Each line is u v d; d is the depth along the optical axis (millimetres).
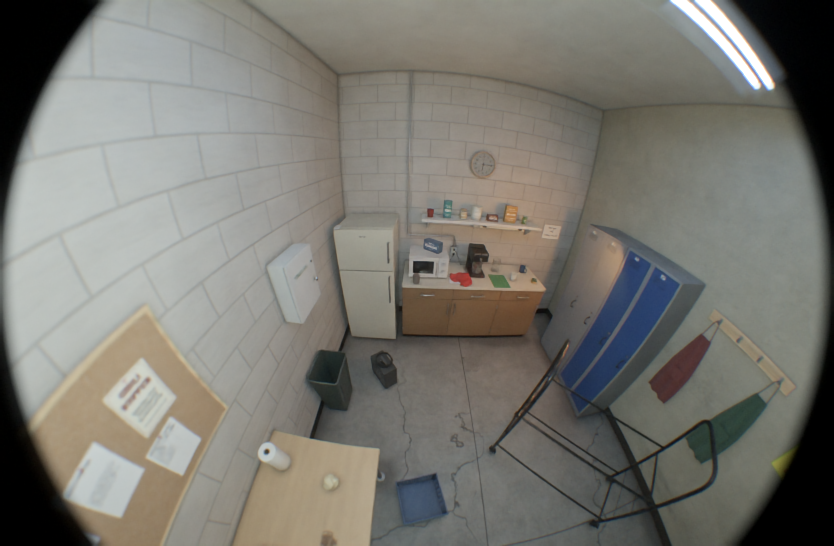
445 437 1798
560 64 1145
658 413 1144
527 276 2703
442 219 2423
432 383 2337
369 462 1049
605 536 784
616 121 1646
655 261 1188
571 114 1885
